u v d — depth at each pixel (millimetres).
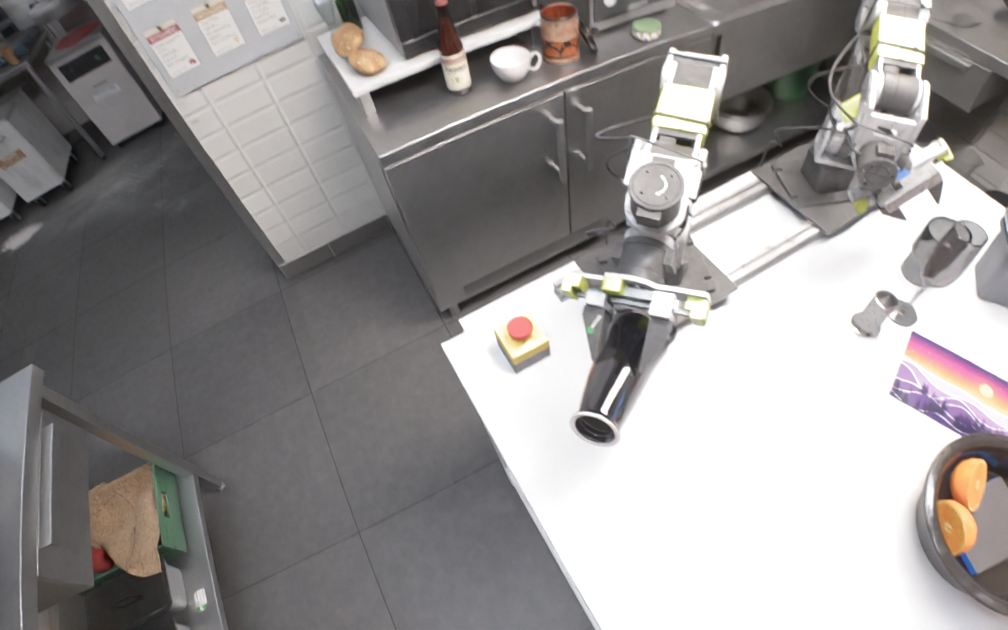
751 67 1592
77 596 1403
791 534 635
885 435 681
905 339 756
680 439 736
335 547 1596
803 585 598
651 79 1434
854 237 881
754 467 694
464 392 1840
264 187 1892
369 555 1568
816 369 757
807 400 733
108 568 1409
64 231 2901
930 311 774
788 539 633
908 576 574
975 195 891
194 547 1454
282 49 1542
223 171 1758
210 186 2827
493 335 886
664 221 509
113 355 2220
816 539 625
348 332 2068
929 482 566
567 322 877
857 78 727
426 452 1736
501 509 1592
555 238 1807
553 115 1378
